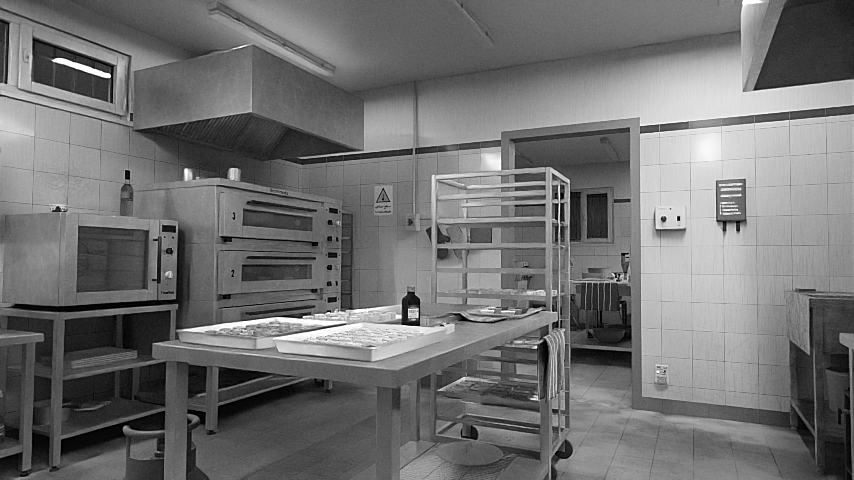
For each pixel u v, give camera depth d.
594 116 4.178
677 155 3.911
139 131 3.807
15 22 3.146
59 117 3.337
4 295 3.002
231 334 1.438
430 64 4.446
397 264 4.896
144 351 3.576
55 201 3.311
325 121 3.958
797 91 3.604
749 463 2.910
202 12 3.542
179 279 3.454
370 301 5.007
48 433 2.816
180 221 3.470
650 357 3.942
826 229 3.507
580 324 8.790
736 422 3.663
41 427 2.904
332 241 4.373
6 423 2.989
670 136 3.936
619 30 3.773
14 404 3.099
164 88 3.642
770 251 3.639
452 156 4.695
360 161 5.112
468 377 3.222
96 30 3.550
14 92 3.138
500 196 2.755
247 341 1.346
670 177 3.926
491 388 3.010
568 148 7.663
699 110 3.859
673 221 3.843
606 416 3.785
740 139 3.740
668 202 3.926
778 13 1.953
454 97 4.706
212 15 3.415
